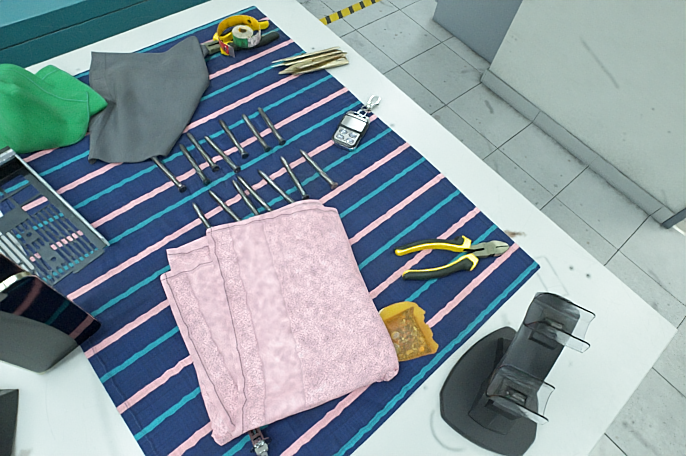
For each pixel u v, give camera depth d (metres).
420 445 0.450
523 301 0.545
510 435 0.455
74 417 0.428
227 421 0.407
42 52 0.725
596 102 1.599
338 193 0.593
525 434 0.458
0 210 0.526
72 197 0.545
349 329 0.466
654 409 1.300
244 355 0.451
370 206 0.588
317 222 0.531
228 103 0.651
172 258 0.497
